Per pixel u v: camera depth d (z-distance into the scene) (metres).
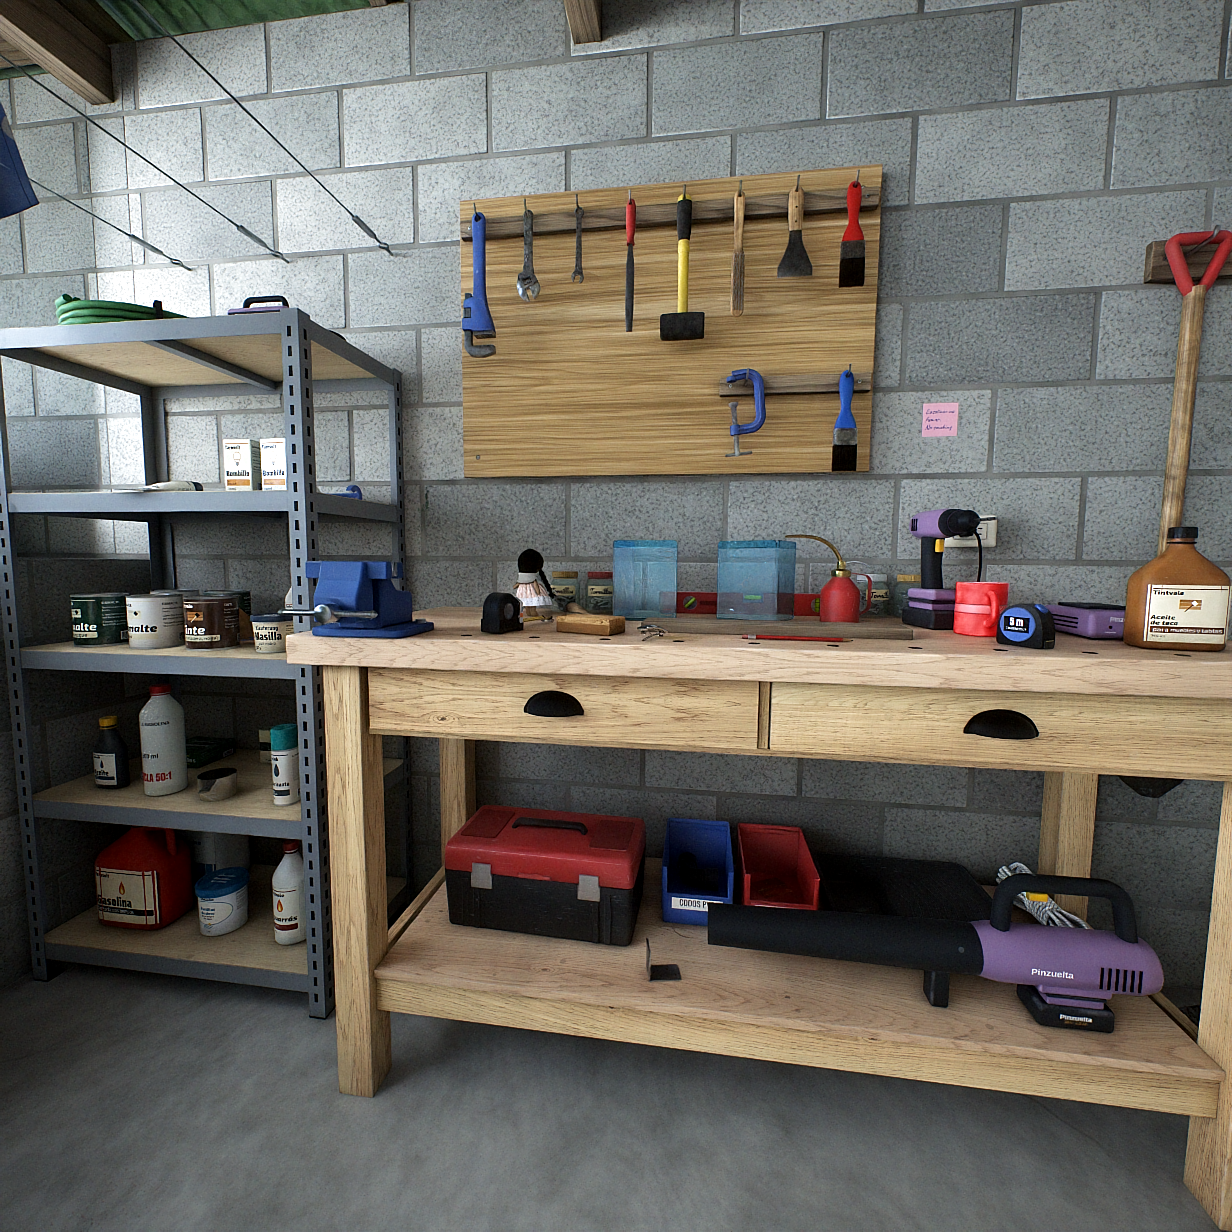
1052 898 1.306
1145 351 1.278
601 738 0.969
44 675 1.424
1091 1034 0.941
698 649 0.876
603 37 1.388
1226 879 0.880
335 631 0.957
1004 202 1.295
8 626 1.300
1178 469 1.227
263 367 1.459
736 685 0.928
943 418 1.348
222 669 1.232
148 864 1.394
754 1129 1.030
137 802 1.322
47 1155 0.977
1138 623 0.891
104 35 1.570
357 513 1.351
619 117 1.398
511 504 1.520
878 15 1.298
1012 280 1.304
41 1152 0.982
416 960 1.102
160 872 1.403
